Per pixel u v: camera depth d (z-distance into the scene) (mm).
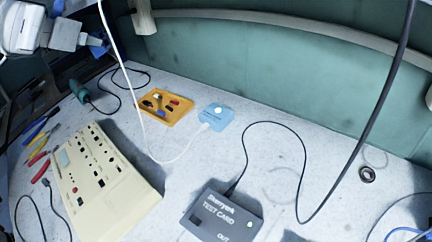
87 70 667
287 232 226
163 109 451
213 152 347
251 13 305
